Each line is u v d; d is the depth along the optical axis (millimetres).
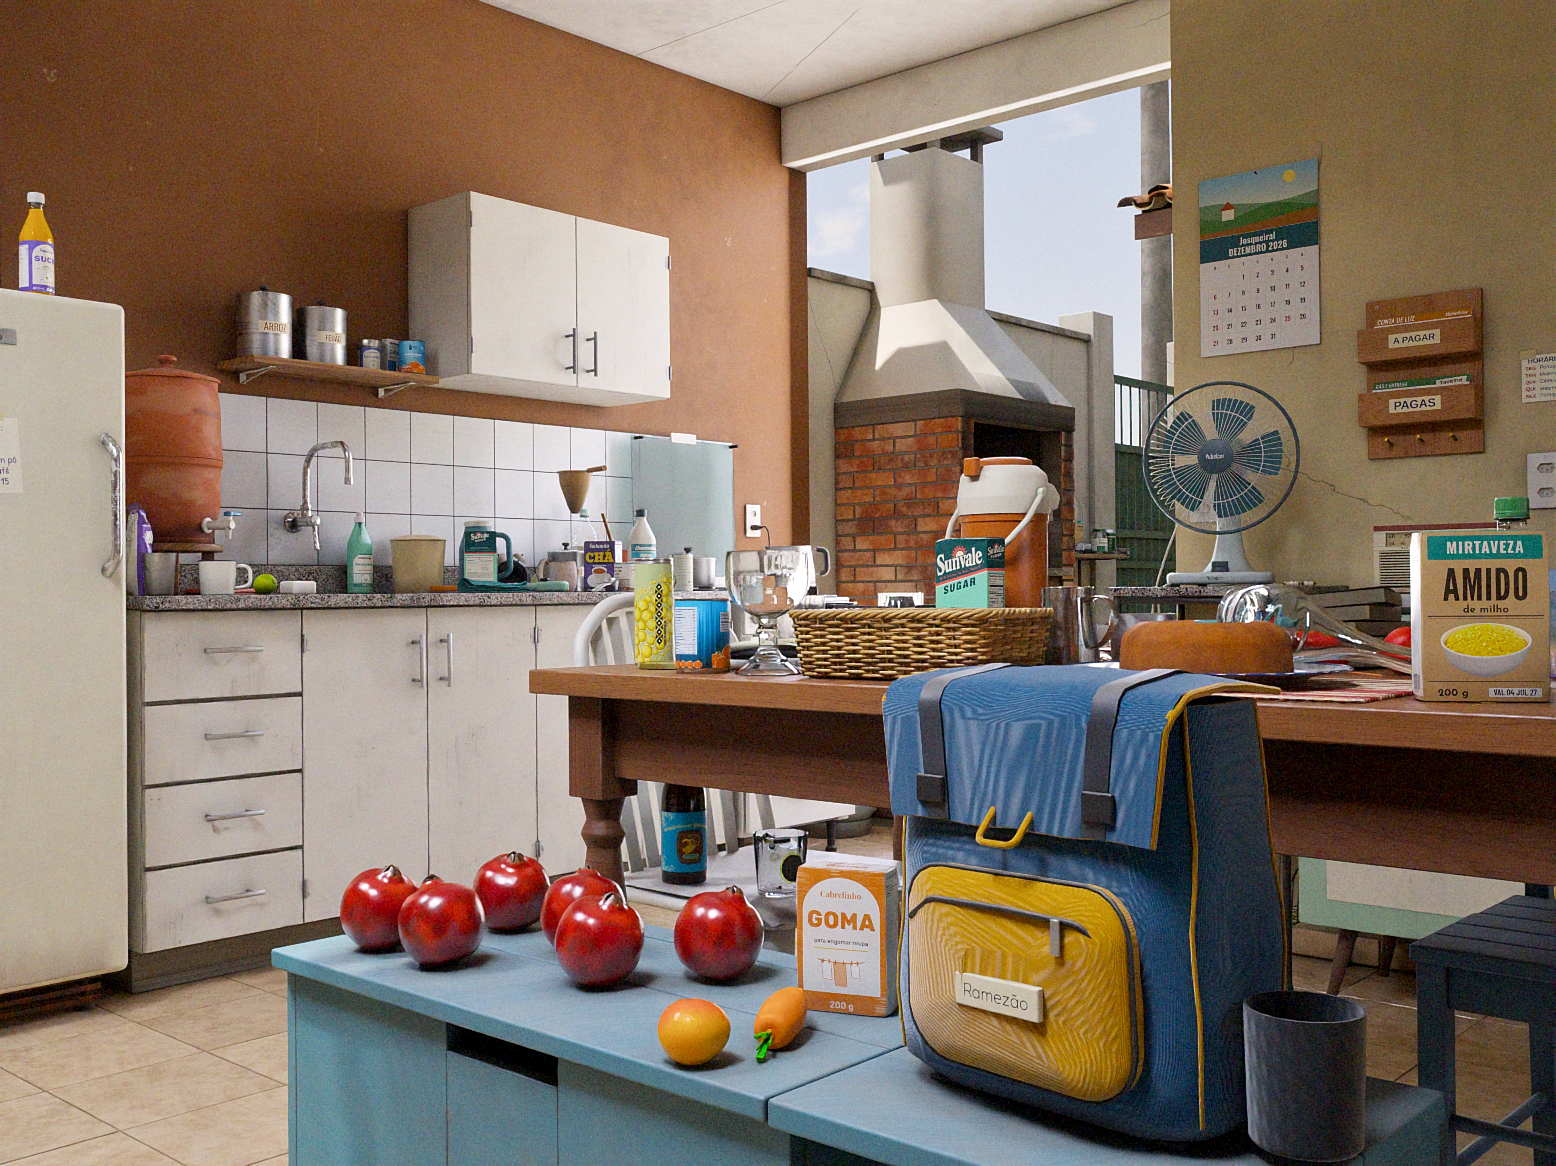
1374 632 1922
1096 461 7297
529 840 3990
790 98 5527
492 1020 1463
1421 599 1367
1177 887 1076
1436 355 3259
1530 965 1675
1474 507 3254
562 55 4836
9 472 2950
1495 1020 2981
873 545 5714
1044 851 1143
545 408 4766
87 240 3689
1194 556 3696
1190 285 3703
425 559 4189
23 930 2960
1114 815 1085
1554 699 1387
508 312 4276
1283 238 3538
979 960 1150
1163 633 1542
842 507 5818
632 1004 1499
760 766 1870
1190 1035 1069
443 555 4246
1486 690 1354
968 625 1680
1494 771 1288
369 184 4291
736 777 1898
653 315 4703
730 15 4726
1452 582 1361
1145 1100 1084
